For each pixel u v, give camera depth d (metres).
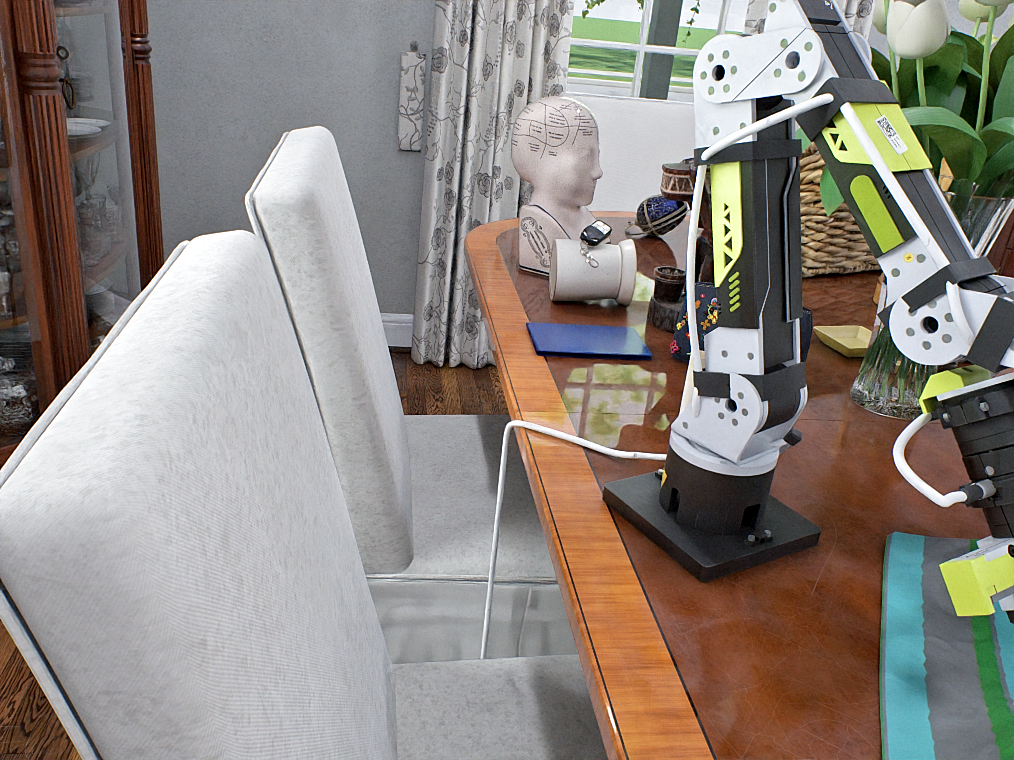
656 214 1.755
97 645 0.392
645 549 0.756
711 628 0.667
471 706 0.930
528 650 1.233
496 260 1.536
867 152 0.579
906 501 0.877
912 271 0.588
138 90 2.291
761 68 0.641
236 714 0.440
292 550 0.595
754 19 2.675
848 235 1.618
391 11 2.663
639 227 1.799
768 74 0.637
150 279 2.483
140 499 0.389
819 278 1.624
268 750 0.473
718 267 0.703
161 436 0.434
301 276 0.984
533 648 1.232
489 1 2.575
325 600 0.665
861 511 0.850
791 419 0.753
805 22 0.614
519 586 1.187
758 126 0.615
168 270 0.683
